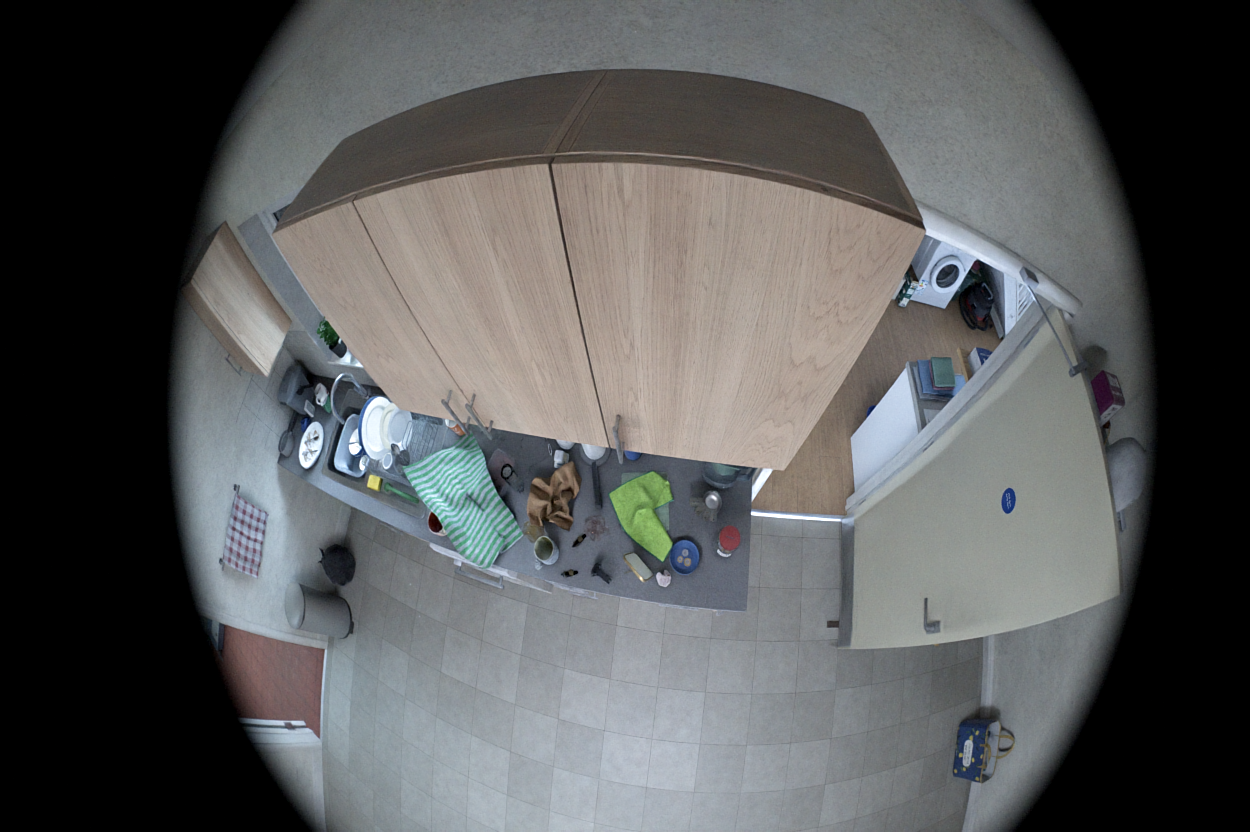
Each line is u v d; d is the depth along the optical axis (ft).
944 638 3.426
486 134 1.448
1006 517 2.800
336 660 5.667
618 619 6.934
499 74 1.777
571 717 6.015
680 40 1.613
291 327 4.346
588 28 1.574
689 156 1.284
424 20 1.351
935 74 1.318
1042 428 2.371
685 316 1.904
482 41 1.571
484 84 1.821
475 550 4.527
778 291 1.672
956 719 5.349
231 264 2.448
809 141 1.414
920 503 4.774
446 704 5.811
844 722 5.831
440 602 6.793
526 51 1.669
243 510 3.561
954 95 1.356
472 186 1.358
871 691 6.065
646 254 1.617
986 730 4.246
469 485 4.827
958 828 3.788
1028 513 2.436
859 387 9.272
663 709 6.164
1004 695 4.660
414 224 1.513
